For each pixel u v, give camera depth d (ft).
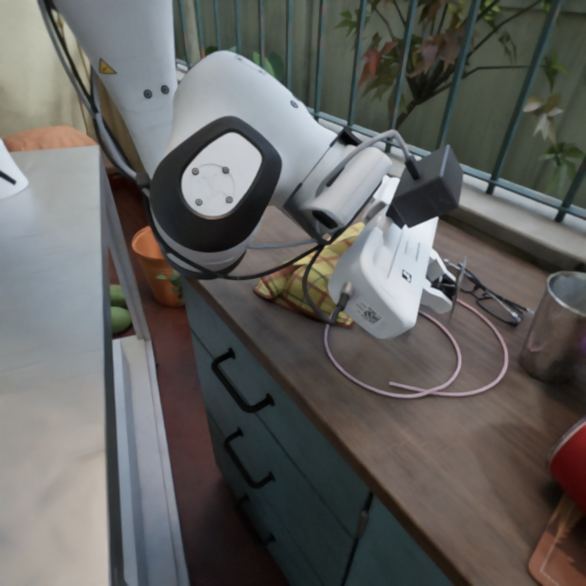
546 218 2.102
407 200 1.074
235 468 2.785
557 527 0.994
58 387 1.282
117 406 3.111
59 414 1.205
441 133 2.419
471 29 2.085
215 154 0.987
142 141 1.332
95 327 1.502
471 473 1.105
